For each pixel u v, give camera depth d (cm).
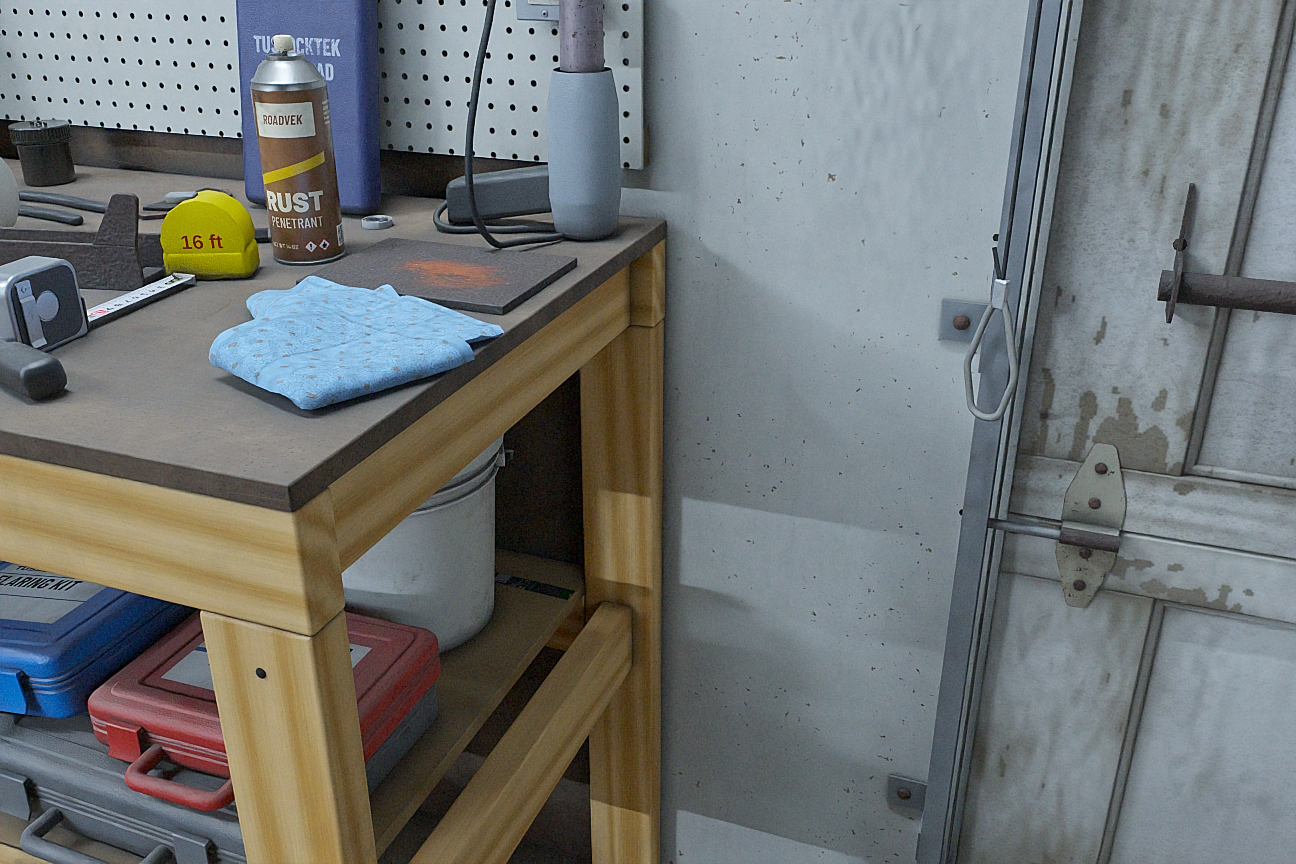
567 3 105.2
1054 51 98.5
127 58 135.5
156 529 72.5
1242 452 107.4
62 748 101.6
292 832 79.7
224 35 129.5
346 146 119.4
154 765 97.8
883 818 142.6
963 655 118.9
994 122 106.4
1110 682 120.0
